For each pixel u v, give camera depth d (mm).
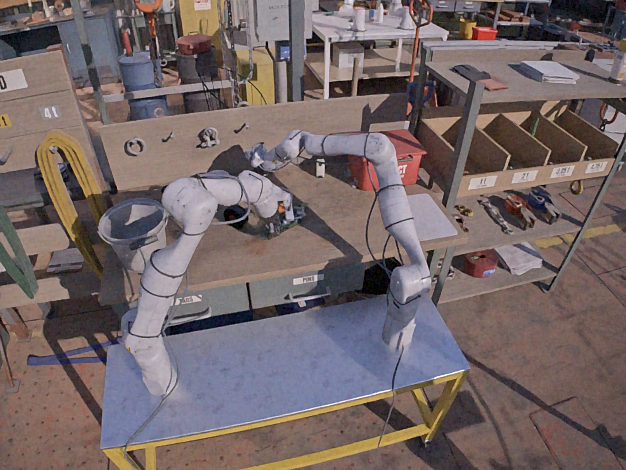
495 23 5726
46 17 4660
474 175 1670
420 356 1350
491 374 2020
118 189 1757
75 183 1875
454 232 1537
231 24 1733
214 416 1192
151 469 1481
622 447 1671
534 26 6325
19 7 4768
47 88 1364
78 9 2909
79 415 1838
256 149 1546
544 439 1740
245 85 3759
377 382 1280
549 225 2110
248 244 1492
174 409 1205
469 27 5873
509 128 1926
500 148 1698
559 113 2061
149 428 1156
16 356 2068
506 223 2121
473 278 2314
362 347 1381
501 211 2200
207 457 1718
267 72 3728
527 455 1691
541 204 2179
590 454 1661
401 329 1311
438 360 1337
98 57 4866
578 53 1846
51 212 3050
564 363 2047
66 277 1931
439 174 1811
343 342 1397
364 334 1421
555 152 1925
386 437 1592
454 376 1324
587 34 5271
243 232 1542
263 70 3707
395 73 4632
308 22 2872
